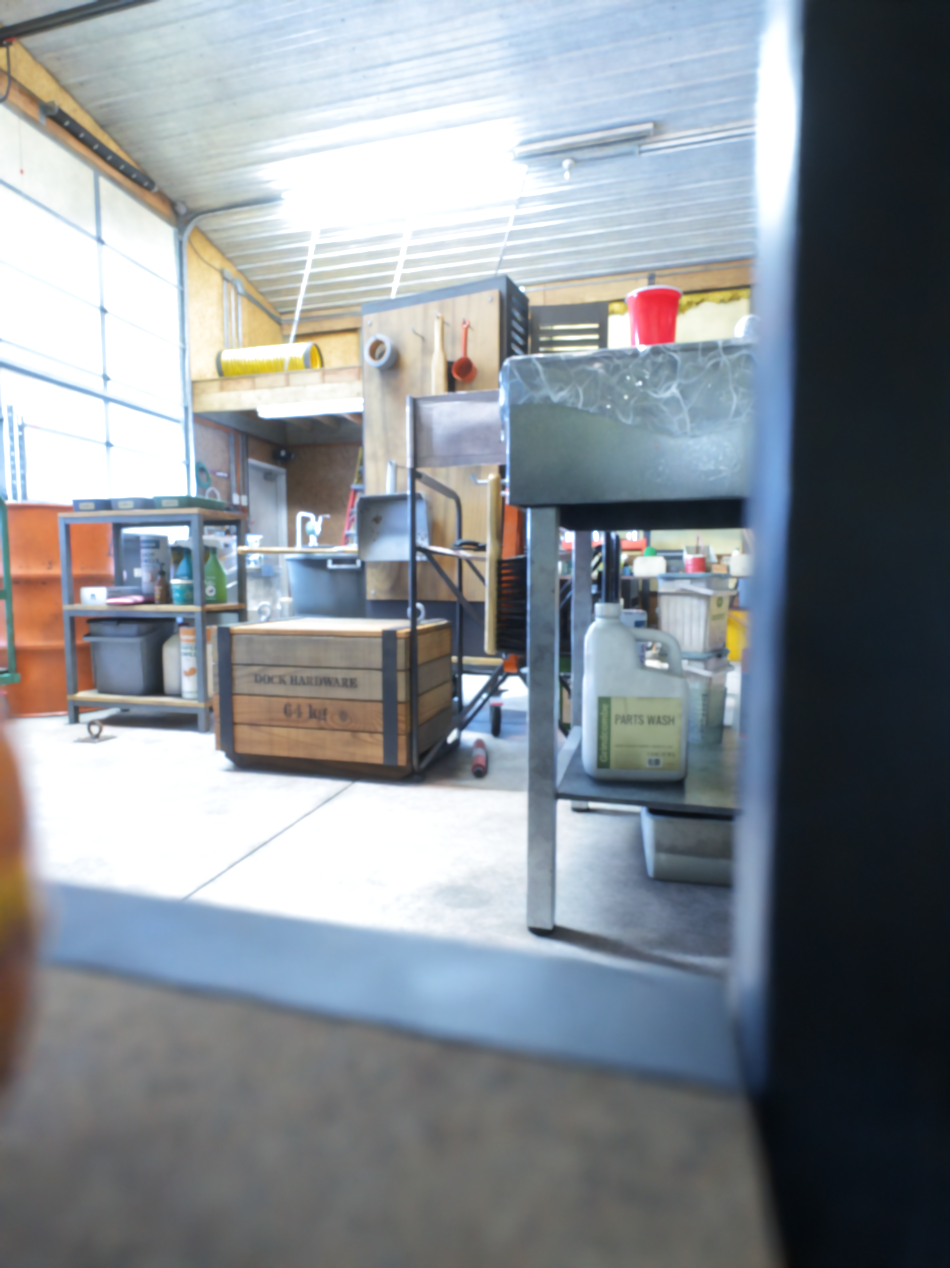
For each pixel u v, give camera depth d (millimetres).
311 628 1958
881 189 102
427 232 7454
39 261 5580
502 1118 112
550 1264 88
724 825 1271
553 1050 128
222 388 7312
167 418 7062
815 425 107
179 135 6272
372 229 7447
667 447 971
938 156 100
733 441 947
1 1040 70
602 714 1163
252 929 172
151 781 1951
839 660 108
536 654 1075
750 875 128
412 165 6515
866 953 111
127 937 168
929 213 101
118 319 6399
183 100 5902
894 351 103
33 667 2819
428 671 2061
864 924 111
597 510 1675
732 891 1265
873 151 102
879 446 105
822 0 102
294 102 5870
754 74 5412
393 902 1224
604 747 1167
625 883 1298
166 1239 92
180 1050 128
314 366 7528
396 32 5197
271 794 1832
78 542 2874
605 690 1160
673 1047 129
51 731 2585
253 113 6005
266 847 1474
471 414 1780
